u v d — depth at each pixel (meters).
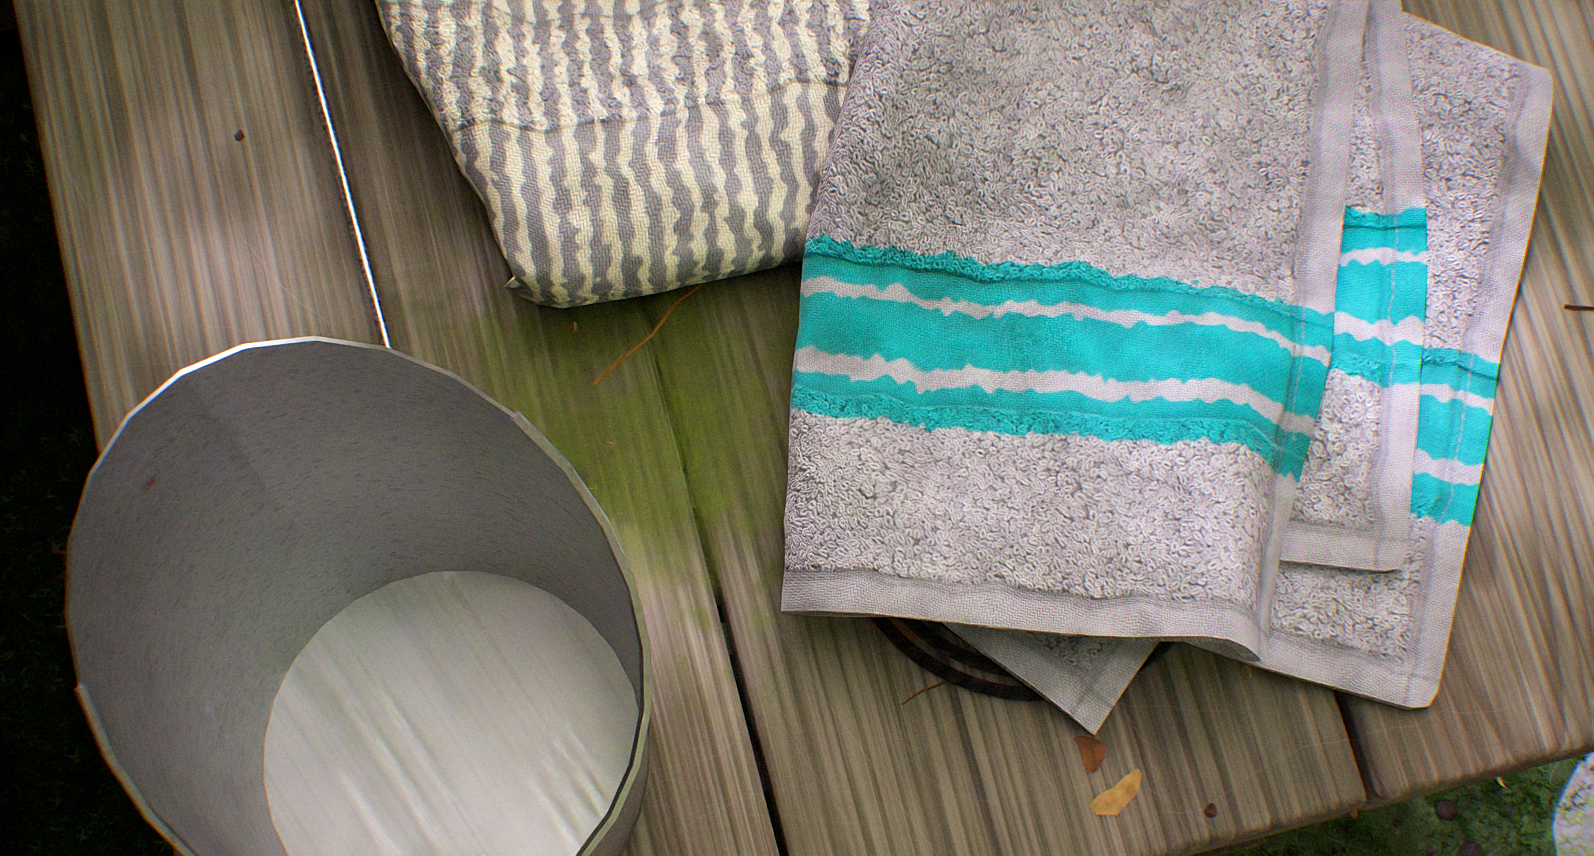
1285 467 0.576
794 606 0.568
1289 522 0.580
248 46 0.620
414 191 0.611
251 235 0.607
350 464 0.486
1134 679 0.583
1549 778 1.344
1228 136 0.599
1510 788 1.340
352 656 0.572
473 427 0.459
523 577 0.573
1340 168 0.598
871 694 0.580
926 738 0.578
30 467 1.364
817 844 0.570
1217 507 0.559
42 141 0.613
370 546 0.544
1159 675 0.583
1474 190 0.604
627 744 0.568
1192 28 0.599
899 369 0.579
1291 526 0.580
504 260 0.607
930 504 0.565
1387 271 0.595
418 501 0.518
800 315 0.582
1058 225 0.584
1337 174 0.598
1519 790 1.340
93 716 0.427
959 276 0.582
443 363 0.599
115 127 0.613
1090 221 0.585
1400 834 1.333
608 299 0.588
